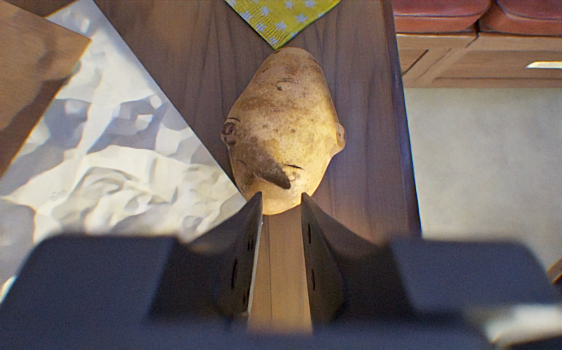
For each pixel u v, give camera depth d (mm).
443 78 942
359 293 52
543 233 1017
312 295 112
